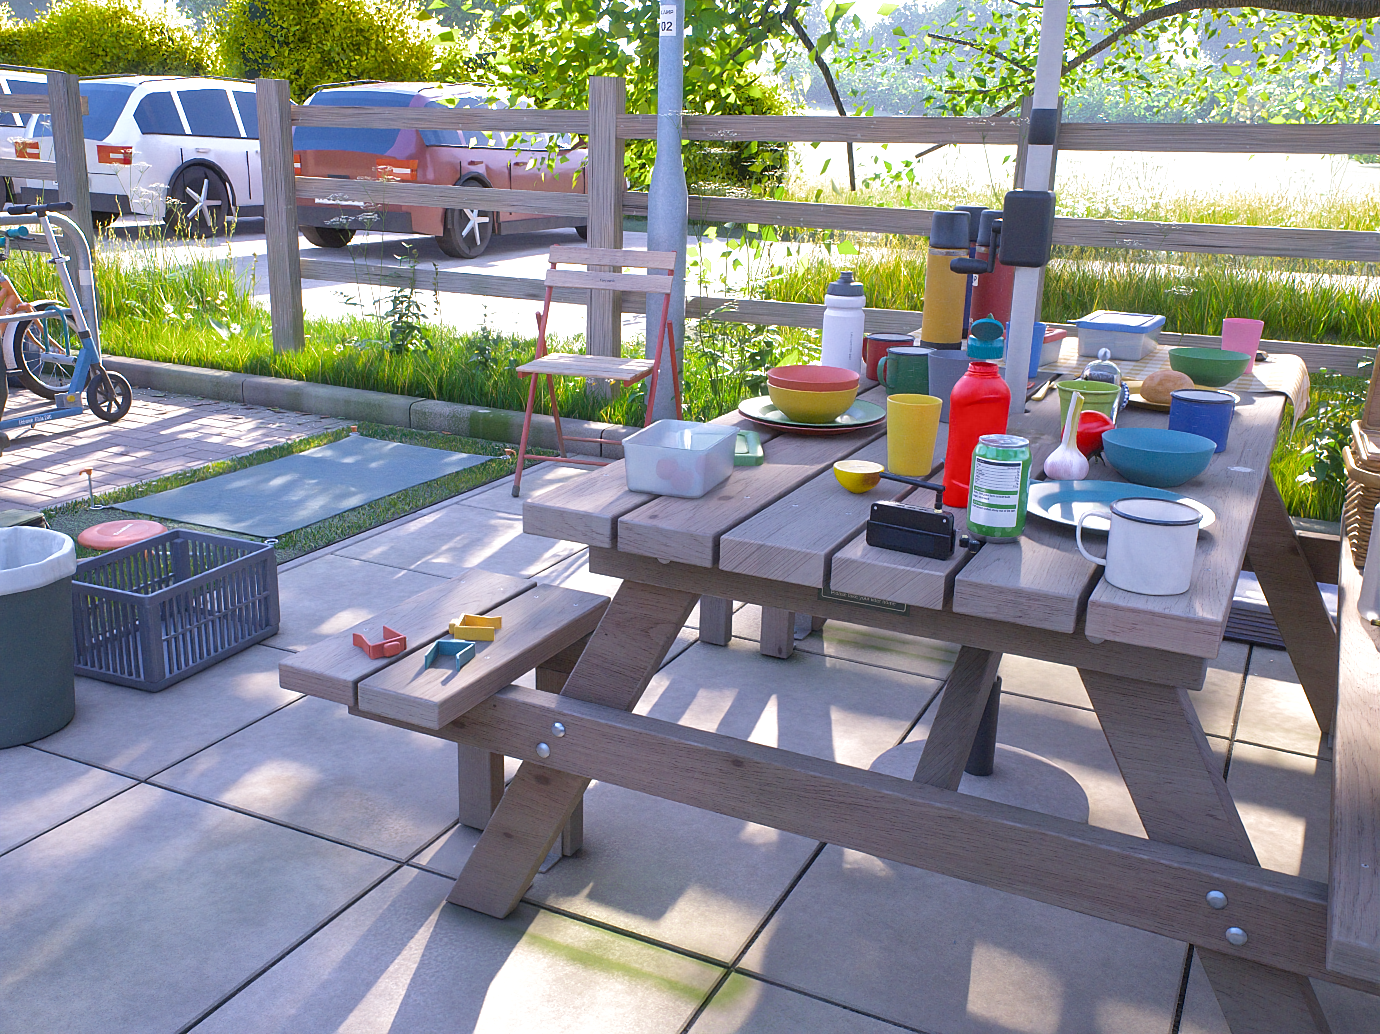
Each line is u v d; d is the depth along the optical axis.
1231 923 1.467
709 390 5.549
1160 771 1.506
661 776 1.768
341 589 3.439
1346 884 1.374
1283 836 2.349
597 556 1.727
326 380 5.644
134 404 5.543
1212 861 1.487
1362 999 1.916
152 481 4.368
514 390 5.536
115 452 4.758
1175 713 1.482
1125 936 2.042
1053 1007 1.871
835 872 2.189
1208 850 1.504
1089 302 7.766
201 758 2.522
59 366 6.091
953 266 2.172
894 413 1.737
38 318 5.198
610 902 2.087
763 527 1.512
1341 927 1.299
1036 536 1.506
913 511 1.419
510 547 3.816
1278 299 8.093
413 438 5.085
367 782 2.445
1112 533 1.340
